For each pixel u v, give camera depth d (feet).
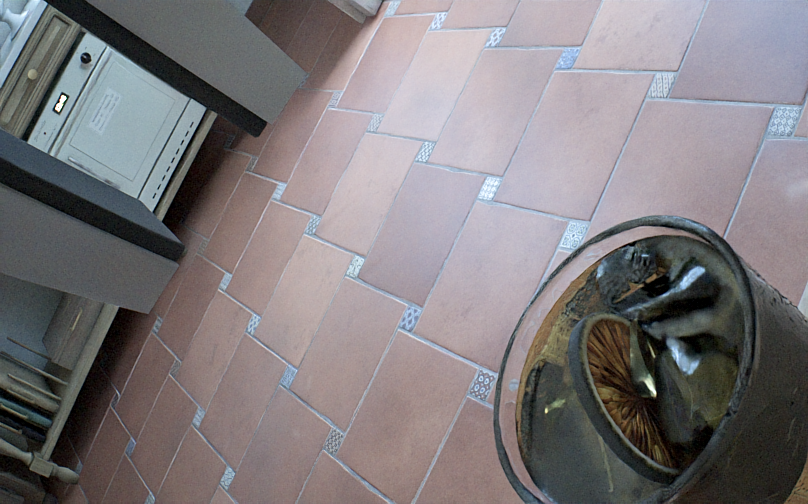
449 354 5.950
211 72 0.279
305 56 10.514
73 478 9.311
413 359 6.190
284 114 10.091
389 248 7.139
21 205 0.243
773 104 5.058
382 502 5.607
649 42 6.144
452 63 7.927
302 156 9.181
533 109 6.717
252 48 0.287
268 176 9.551
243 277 8.772
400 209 7.318
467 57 7.795
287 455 6.653
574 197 5.883
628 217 5.432
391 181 7.645
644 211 5.362
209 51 0.275
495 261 6.117
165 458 8.071
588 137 6.096
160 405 8.722
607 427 0.682
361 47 9.487
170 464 7.939
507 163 6.601
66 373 9.816
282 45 11.280
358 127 8.596
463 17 8.214
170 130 10.138
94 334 9.693
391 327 6.568
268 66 0.295
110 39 0.249
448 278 6.392
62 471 9.254
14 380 9.349
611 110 6.068
